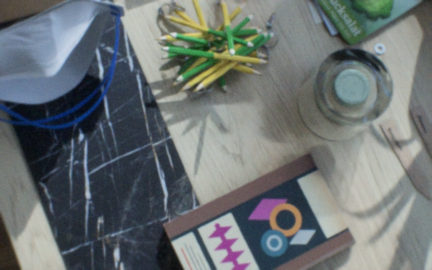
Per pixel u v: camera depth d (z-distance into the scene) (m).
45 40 0.602
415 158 0.712
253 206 0.664
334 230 0.670
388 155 0.710
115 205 0.667
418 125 0.720
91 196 0.667
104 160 0.677
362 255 0.683
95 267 0.652
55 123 0.680
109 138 0.682
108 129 0.684
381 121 0.718
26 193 0.664
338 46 0.733
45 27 0.608
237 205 0.662
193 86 0.707
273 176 0.672
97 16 0.671
